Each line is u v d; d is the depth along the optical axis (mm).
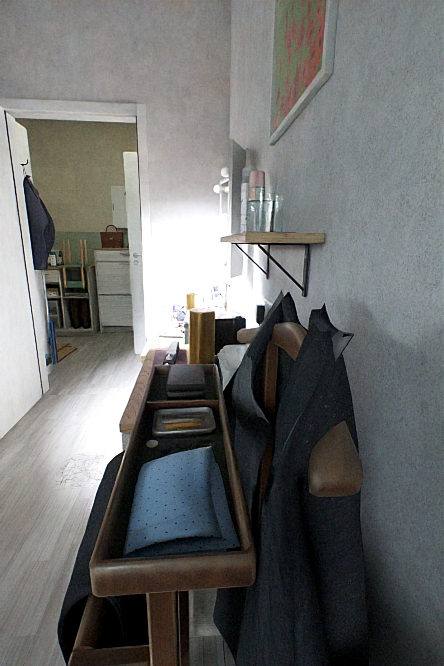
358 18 547
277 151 1063
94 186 4359
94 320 4451
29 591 1201
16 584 1225
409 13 420
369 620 533
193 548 285
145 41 2179
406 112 428
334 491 250
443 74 365
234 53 2043
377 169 496
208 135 2348
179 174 2396
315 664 232
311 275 774
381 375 492
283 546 235
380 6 484
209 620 912
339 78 618
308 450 266
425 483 401
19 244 2364
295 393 347
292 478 251
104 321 4550
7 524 1483
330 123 660
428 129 389
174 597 274
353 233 572
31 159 4222
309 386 315
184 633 806
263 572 258
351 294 581
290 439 266
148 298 2586
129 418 767
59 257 4396
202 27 2185
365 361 537
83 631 315
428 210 391
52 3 2089
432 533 390
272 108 1067
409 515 431
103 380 3035
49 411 2471
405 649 443
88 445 2065
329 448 264
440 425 375
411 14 417
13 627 1089
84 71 2193
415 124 412
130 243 3446
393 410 463
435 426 383
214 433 465
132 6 2126
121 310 4531
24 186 2641
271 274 1161
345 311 605
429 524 395
